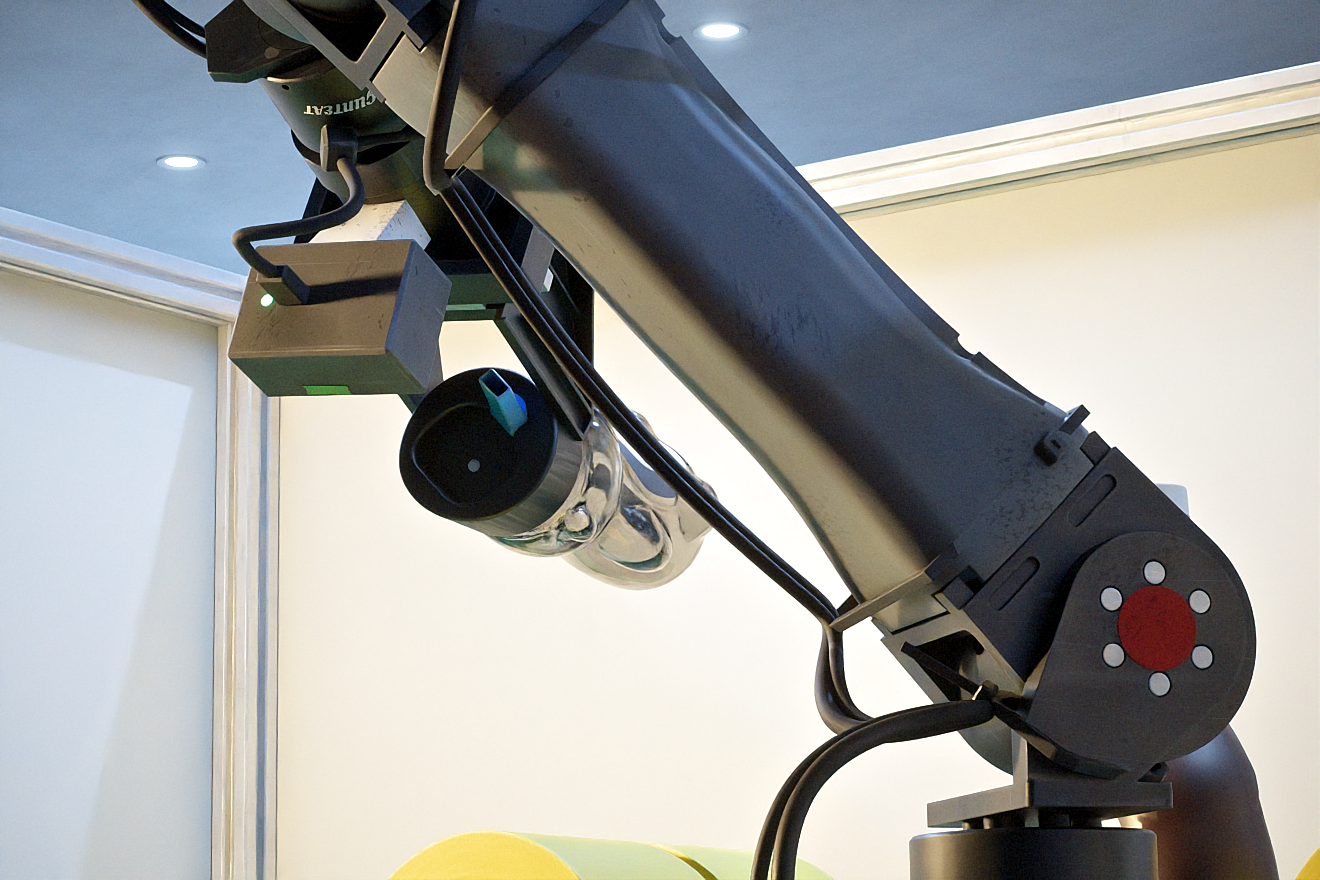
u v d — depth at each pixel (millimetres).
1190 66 4862
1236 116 1670
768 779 1811
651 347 791
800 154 5307
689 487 802
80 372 1966
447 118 743
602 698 1887
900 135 5206
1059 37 4716
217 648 2031
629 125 757
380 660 1990
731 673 1837
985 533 759
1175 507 778
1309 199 1671
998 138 1753
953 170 1766
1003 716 747
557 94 752
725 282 757
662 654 1867
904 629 794
